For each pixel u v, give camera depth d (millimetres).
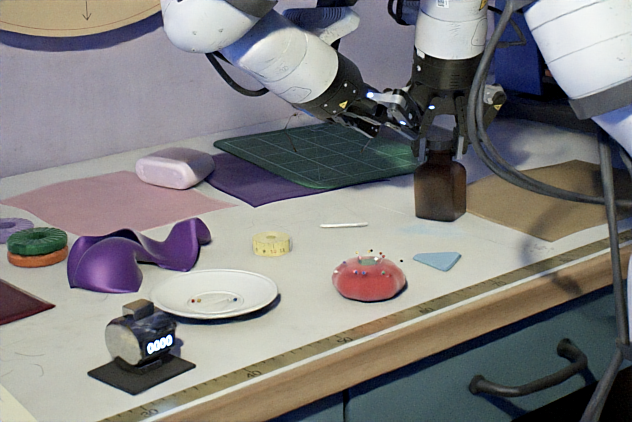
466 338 1125
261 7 1052
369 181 1544
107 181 1581
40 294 1193
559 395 1247
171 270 1247
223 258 1277
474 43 1269
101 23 1622
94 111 1715
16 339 1087
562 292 1207
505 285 1178
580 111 914
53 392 980
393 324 1092
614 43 880
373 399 1079
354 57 2014
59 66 1672
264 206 1453
